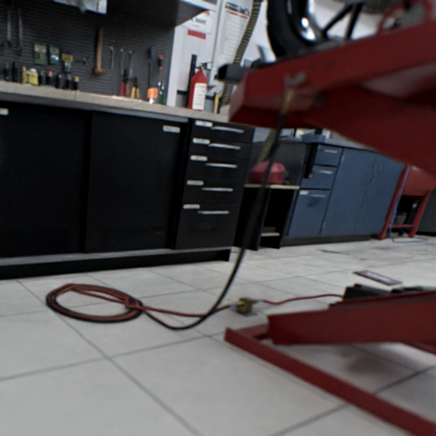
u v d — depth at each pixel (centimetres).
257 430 68.1
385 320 76.4
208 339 109.1
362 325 80.7
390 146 68.7
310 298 150.5
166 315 129.2
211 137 185.0
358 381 86.3
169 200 190.2
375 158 298.0
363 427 69.2
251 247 270.3
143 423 69.8
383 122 69.3
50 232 170.6
